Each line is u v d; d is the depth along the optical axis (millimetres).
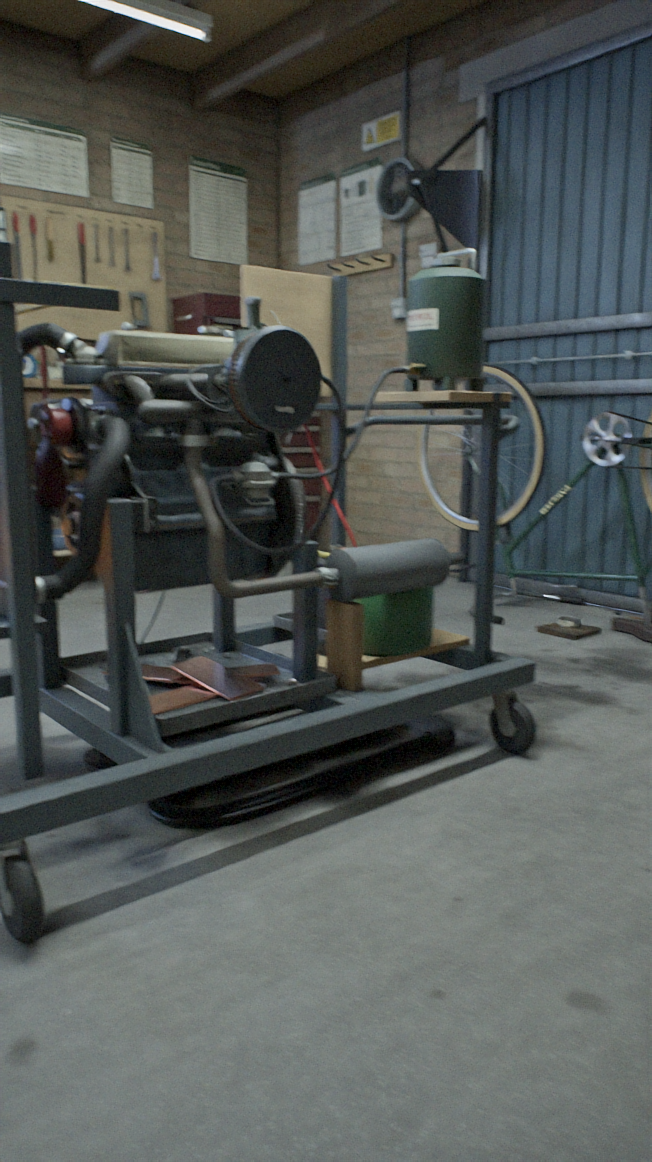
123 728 1482
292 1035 1053
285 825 1597
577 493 3505
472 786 1768
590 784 1779
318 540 4871
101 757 1823
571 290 3420
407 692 1725
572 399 3471
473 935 1258
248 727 2103
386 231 4185
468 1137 904
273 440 1722
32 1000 1116
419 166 3952
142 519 1461
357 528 4601
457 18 3715
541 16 3399
